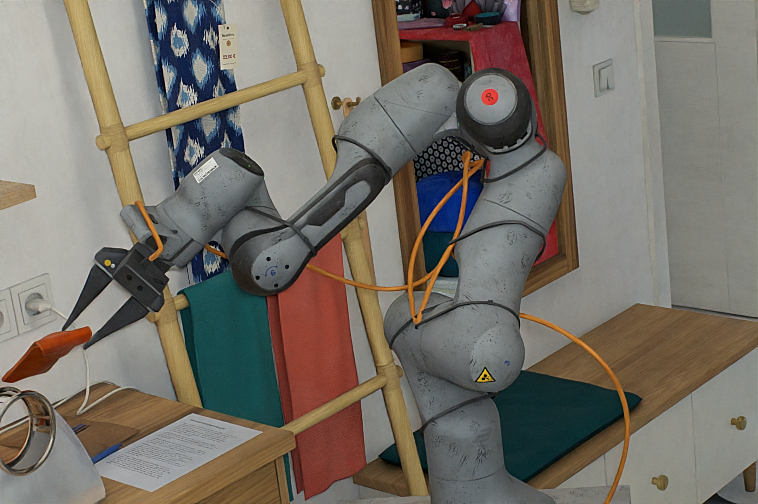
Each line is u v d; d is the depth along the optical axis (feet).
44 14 8.872
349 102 10.624
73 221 9.188
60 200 9.101
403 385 11.600
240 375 9.508
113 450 8.361
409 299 7.451
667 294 14.136
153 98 9.529
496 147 7.295
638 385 12.063
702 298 17.373
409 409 11.684
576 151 12.909
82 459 7.742
